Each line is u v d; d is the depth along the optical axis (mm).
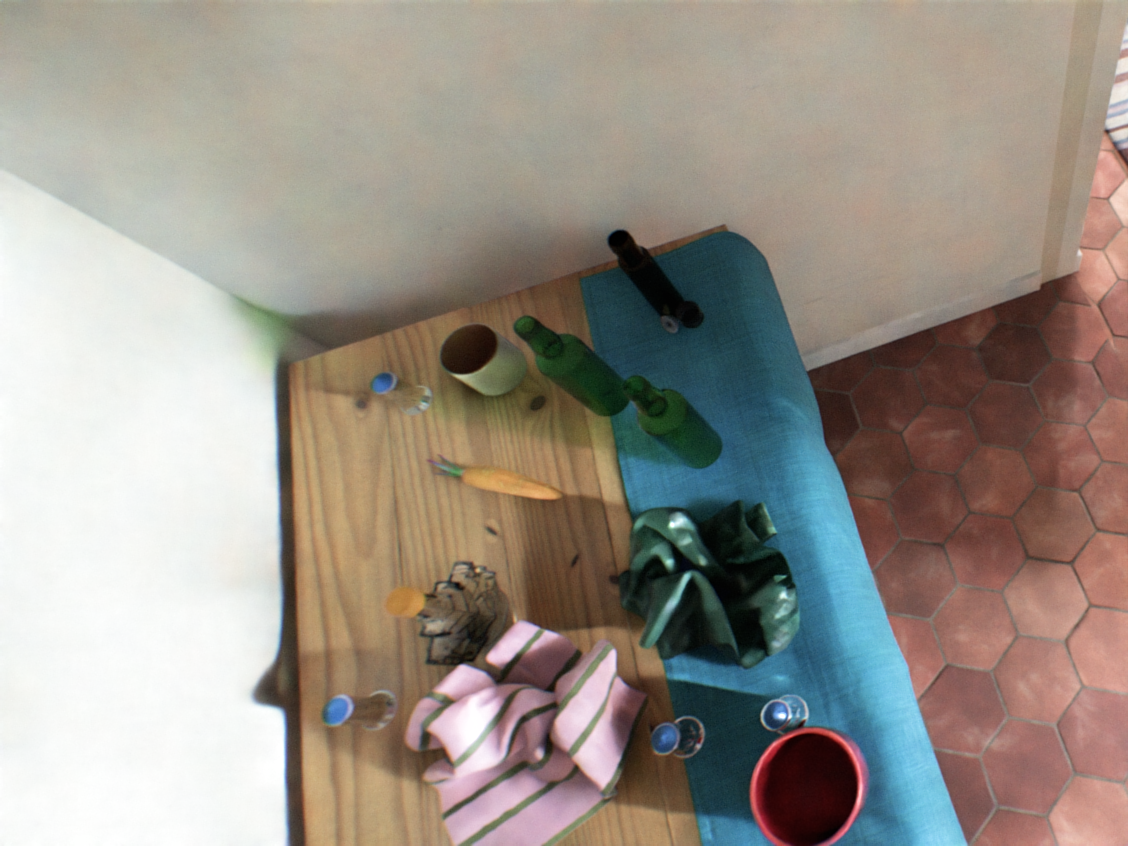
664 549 940
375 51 887
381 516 1034
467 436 1077
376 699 919
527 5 904
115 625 797
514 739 866
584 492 1039
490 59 945
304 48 857
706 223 1345
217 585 926
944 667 1648
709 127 1161
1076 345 1942
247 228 1028
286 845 893
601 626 968
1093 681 1626
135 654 806
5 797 660
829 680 928
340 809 894
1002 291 1940
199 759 831
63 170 878
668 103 1097
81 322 878
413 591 828
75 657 750
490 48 933
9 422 768
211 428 998
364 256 1139
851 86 1192
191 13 788
